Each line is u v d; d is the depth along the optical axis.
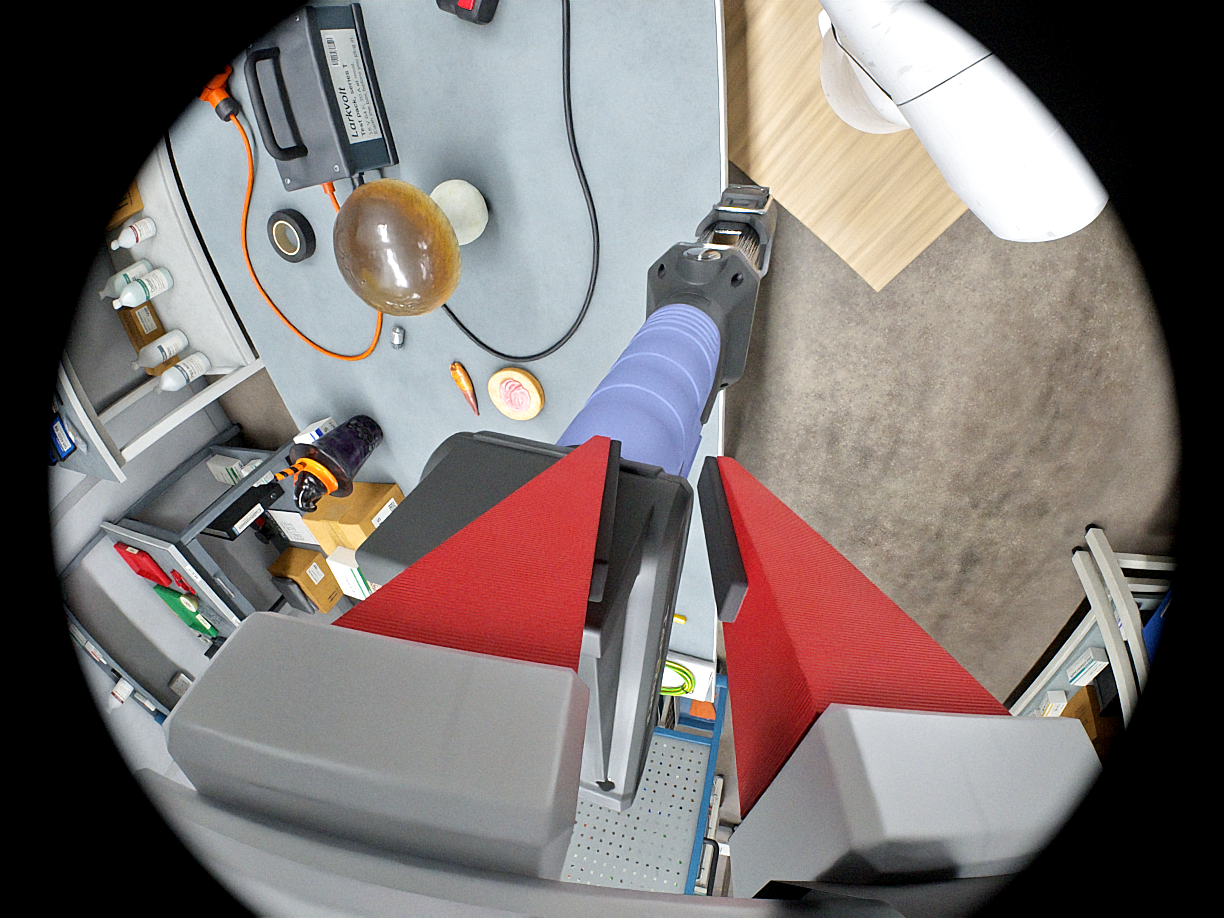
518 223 0.513
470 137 0.467
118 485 1.775
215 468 2.073
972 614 1.700
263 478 2.025
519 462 0.089
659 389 0.131
